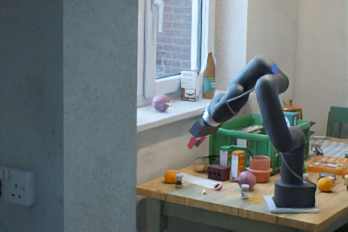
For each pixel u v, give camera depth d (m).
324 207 3.217
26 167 2.190
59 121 2.107
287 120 3.855
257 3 4.174
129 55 2.290
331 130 4.466
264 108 3.066
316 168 3.701
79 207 2.192
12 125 2.194
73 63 2.104
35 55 2.117
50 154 2.139
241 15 4.120
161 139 3.624
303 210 3.141
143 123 3.437
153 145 3.580
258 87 3.071
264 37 4.277
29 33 2.117
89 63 2.155
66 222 2.156
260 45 4.253
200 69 4.169
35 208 2.195
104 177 2.264
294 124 3.867
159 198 3.381
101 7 2.167
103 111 2.226
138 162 3.505
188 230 3.899
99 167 2.241
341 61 4.470
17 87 2.165
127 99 2.307
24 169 2.178
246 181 3.382
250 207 3.199
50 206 2.166
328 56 4.505
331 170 3.677
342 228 4.039
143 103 3.783
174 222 3.791
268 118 3.064
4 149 2.223
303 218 3.083
